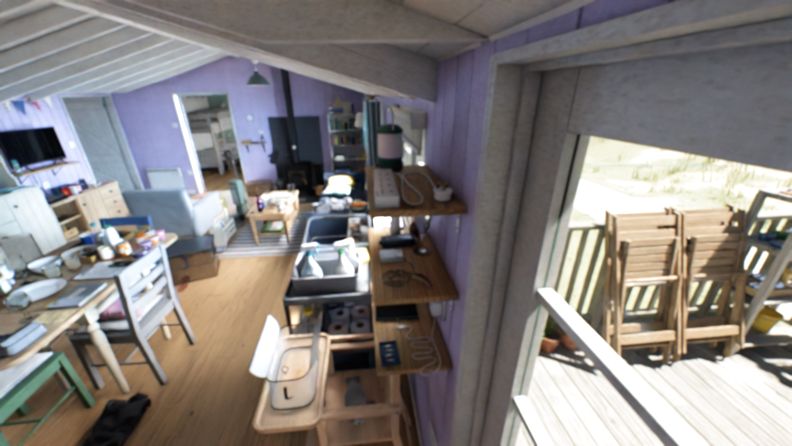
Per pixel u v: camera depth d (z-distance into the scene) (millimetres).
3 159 3642
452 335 927
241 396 1979
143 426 1810
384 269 958
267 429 1037
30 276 1991
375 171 956
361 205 3053
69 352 2350
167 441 1729
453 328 912
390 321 1124
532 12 399
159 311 2089
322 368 1280
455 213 732
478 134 641
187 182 6000
